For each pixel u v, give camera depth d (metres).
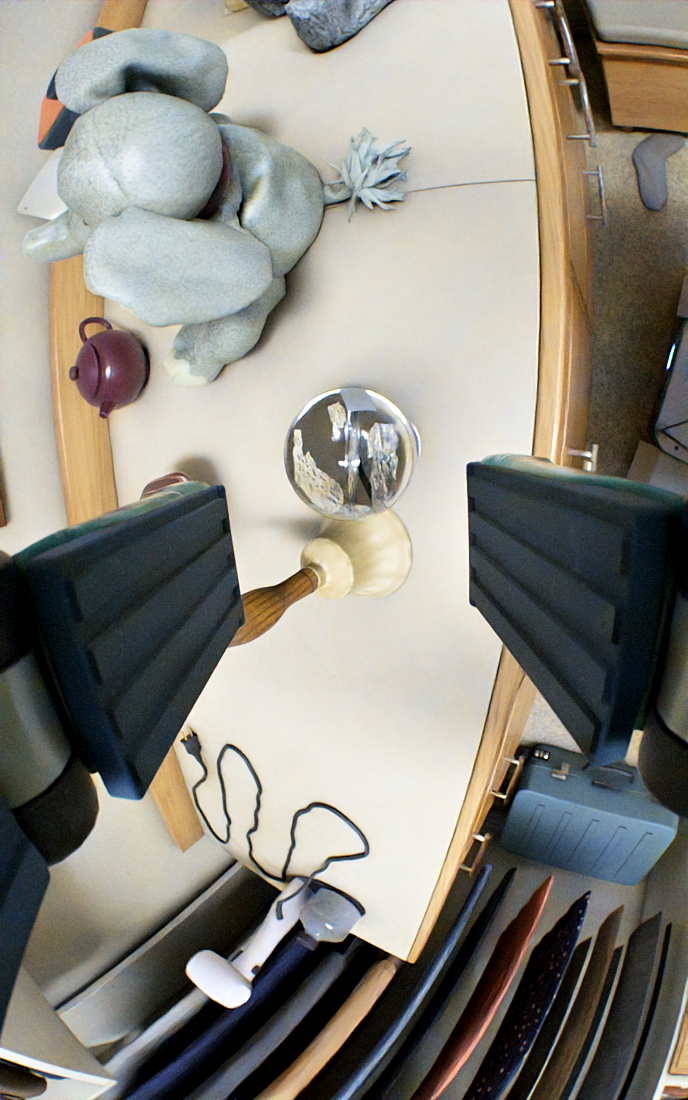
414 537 0.315
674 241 0.667
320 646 0.404
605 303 0.830
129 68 0.111
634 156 0.612
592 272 0.669
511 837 1.191
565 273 0.202
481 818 0.723
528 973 0.727
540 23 0.216
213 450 0.405
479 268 0.227
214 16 0.220
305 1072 0.378
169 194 0.156
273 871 0.685
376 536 0.308
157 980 0.714
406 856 0.444
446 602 0.316
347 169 0.205
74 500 0.488
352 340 0.291
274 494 0.378
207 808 0.737
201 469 0.424
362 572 0.298
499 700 0.314
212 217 0.208
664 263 0.706
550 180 0.180
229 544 0.069
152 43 0.108
